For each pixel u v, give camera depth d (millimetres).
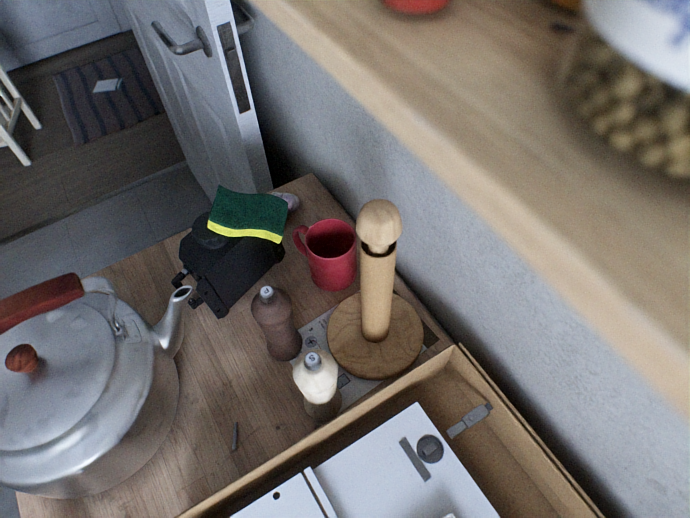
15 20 2397
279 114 1005
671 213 145
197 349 718
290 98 894
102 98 2349
